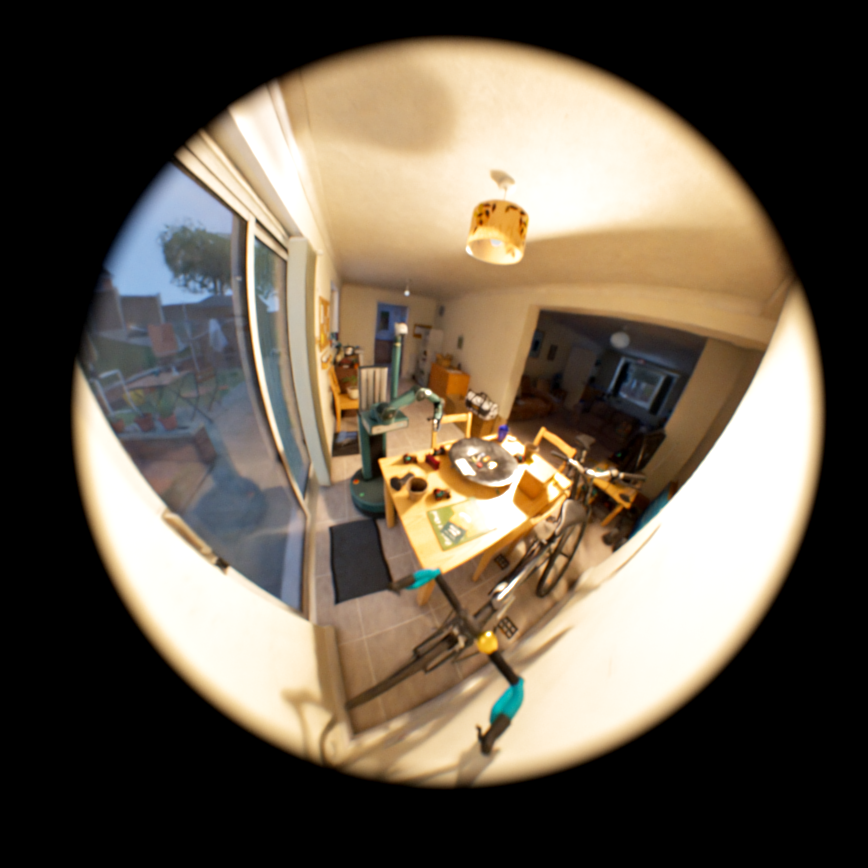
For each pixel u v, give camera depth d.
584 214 0.621
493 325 2.836
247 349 0.631
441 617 0.852
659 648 0.144
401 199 0.798
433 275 2.445
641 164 0.262
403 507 0.829
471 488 1.019
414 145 0.425
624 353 5.771
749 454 0.256
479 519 0.830
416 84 0.193
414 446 2.470
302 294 0.873
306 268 0.830
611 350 6.240
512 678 0.231
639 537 0.765
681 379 4.164
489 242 0.813
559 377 4.777
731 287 0.480
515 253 0.779
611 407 3.674
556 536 0.644
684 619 0.152
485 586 1.059
